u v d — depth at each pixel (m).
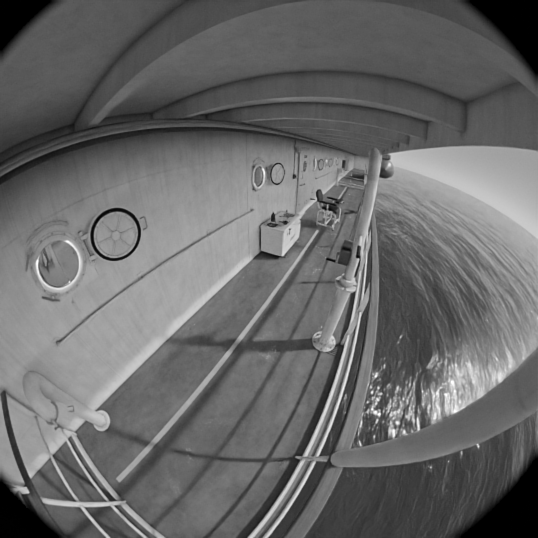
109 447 0.885
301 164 4.470
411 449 0.169
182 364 1.868
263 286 3.003
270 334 2.259
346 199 7.746
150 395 1.500
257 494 0.792
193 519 0.505
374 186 1.092
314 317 2.468
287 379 1.766
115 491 0.500
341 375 1.751
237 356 2.001
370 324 1.084
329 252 3.872
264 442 1.222
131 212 1.211
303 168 4.661
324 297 2.780
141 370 1.725
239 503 0.709
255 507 0.680
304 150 4.515
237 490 0.820
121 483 0.607
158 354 1.937
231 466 1.016
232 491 0.808
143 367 1.762
